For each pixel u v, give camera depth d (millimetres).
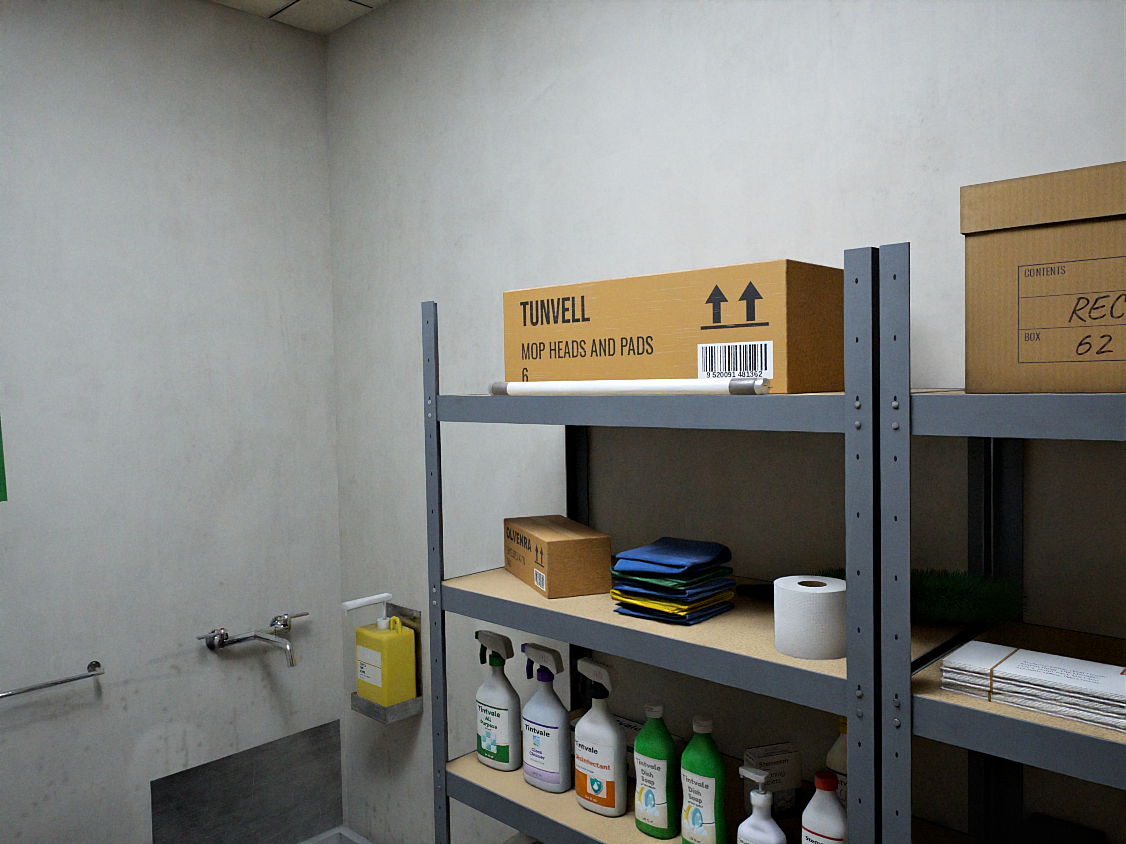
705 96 1836
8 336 2197
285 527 2744
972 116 1474
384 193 2632
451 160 2411
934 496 1543
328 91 2818
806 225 1690
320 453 2829
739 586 1655
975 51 1466
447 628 2509
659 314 1455
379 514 2719
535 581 1711
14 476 2210
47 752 2272
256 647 2681
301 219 2770
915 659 1257
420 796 2633
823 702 1205
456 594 1746
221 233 2585
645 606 1500
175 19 2481
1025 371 1065
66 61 2283
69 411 2299
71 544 2307
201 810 2553
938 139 1513
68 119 2288
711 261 1843
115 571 2386
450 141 2411
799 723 1745
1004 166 1443
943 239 1515
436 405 1763
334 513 2869
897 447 1115
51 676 2277
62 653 2295
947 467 1526
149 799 2459
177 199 2492
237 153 2617
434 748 1810
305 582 2797
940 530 1539
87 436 2331
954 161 1497
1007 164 1439
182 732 2522
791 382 1315
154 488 2457
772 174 1736
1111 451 1354
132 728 2423
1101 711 1011
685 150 1876
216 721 2594
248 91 2639
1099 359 1012
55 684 2224
